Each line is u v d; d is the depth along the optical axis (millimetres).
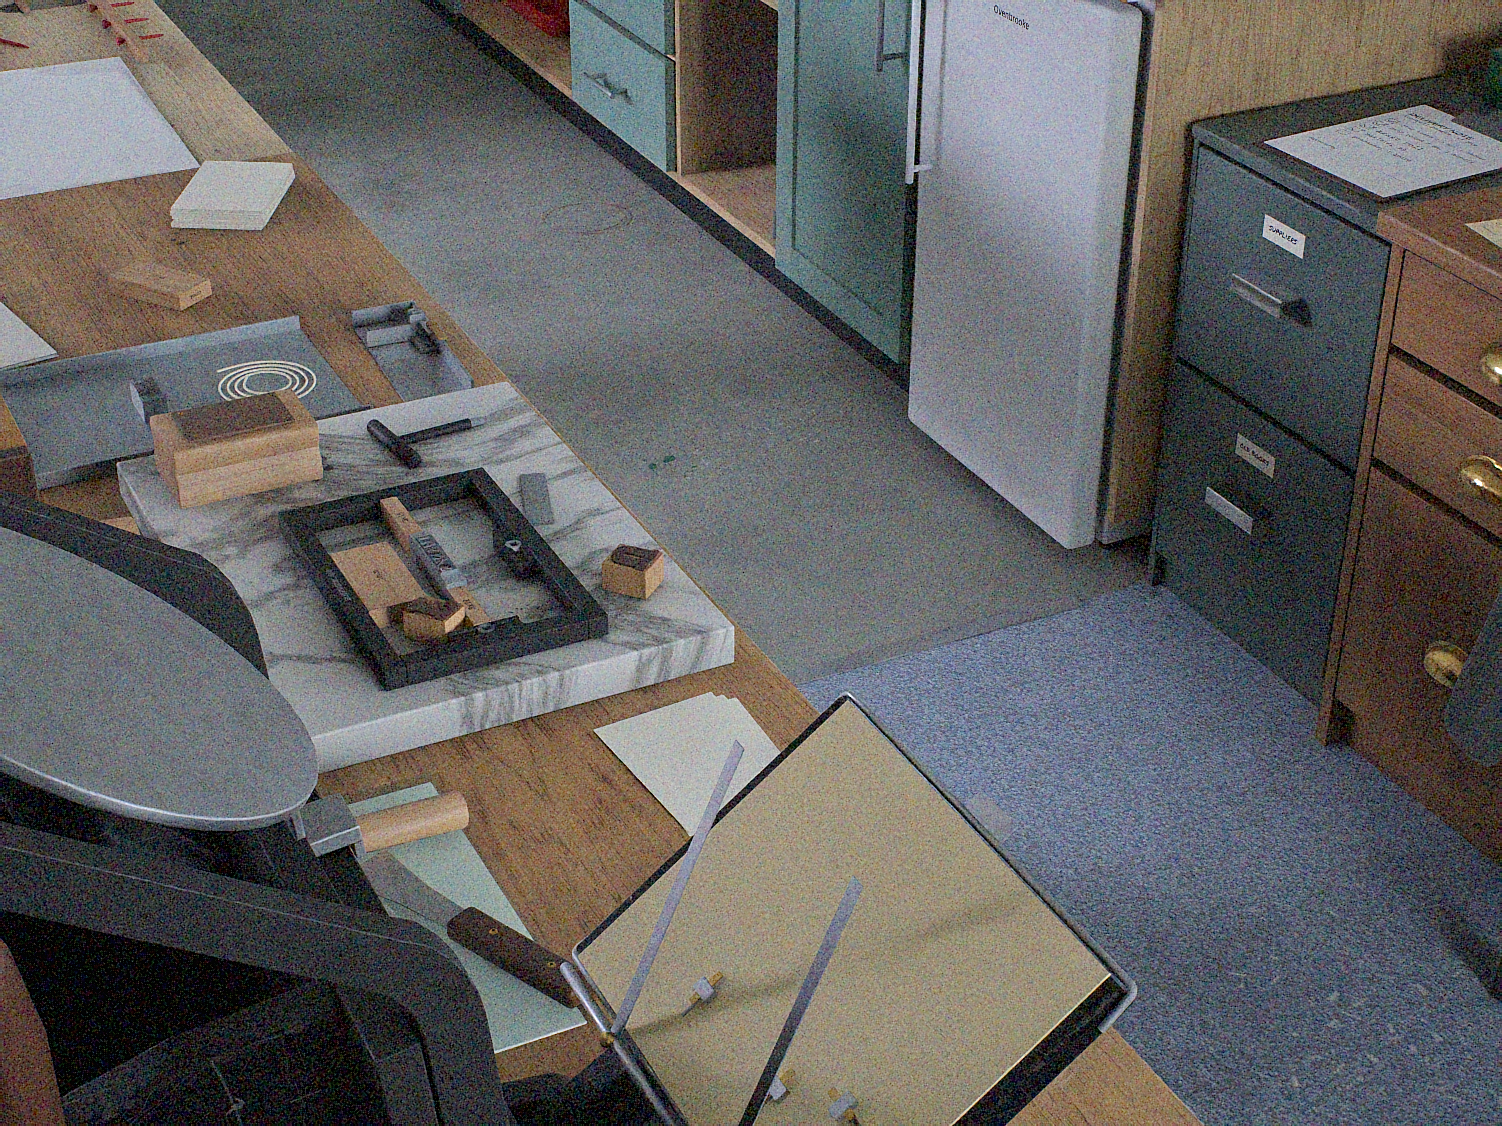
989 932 992
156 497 1742
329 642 1571
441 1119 782
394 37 5532
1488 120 3020
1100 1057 1272
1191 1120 1231
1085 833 2892
